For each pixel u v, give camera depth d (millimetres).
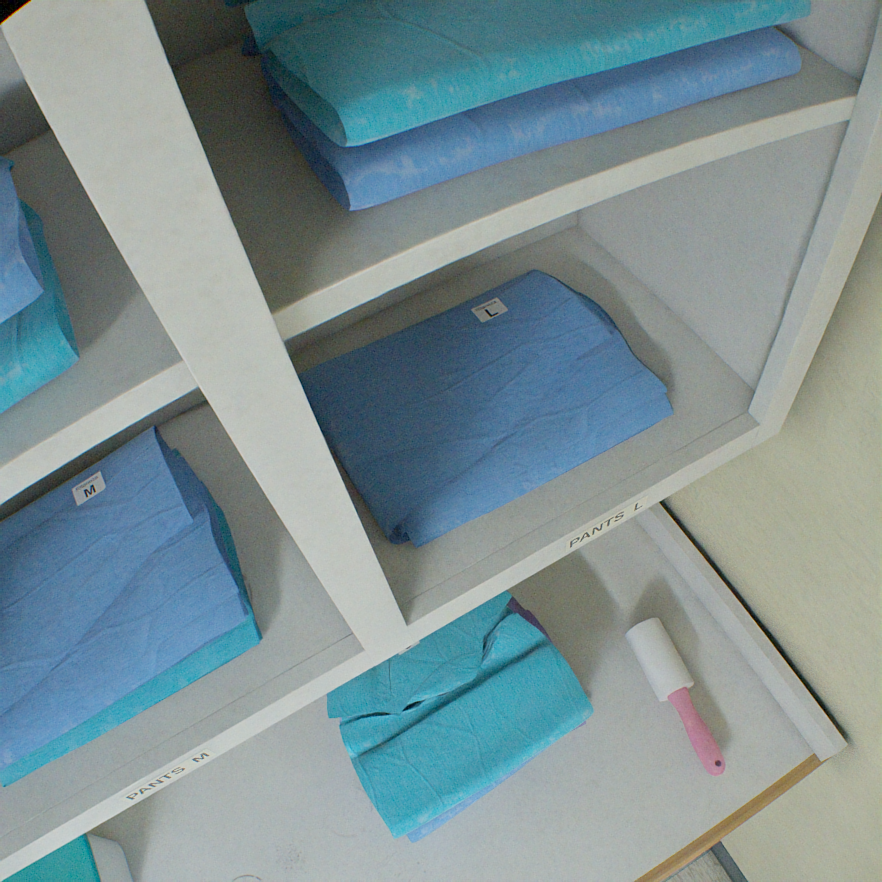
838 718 850
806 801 1056
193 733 535
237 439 303
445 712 857
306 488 357
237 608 518
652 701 941
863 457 588
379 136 264
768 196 476
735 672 948
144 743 534
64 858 800
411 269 301
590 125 311
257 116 356
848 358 542
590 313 640
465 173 304
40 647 512
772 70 325
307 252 296
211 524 549
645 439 613
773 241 500
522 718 855
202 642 512
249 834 907
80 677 506
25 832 509
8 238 237
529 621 937
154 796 935
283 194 318
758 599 897
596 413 606
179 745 531
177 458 580
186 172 195
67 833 527
